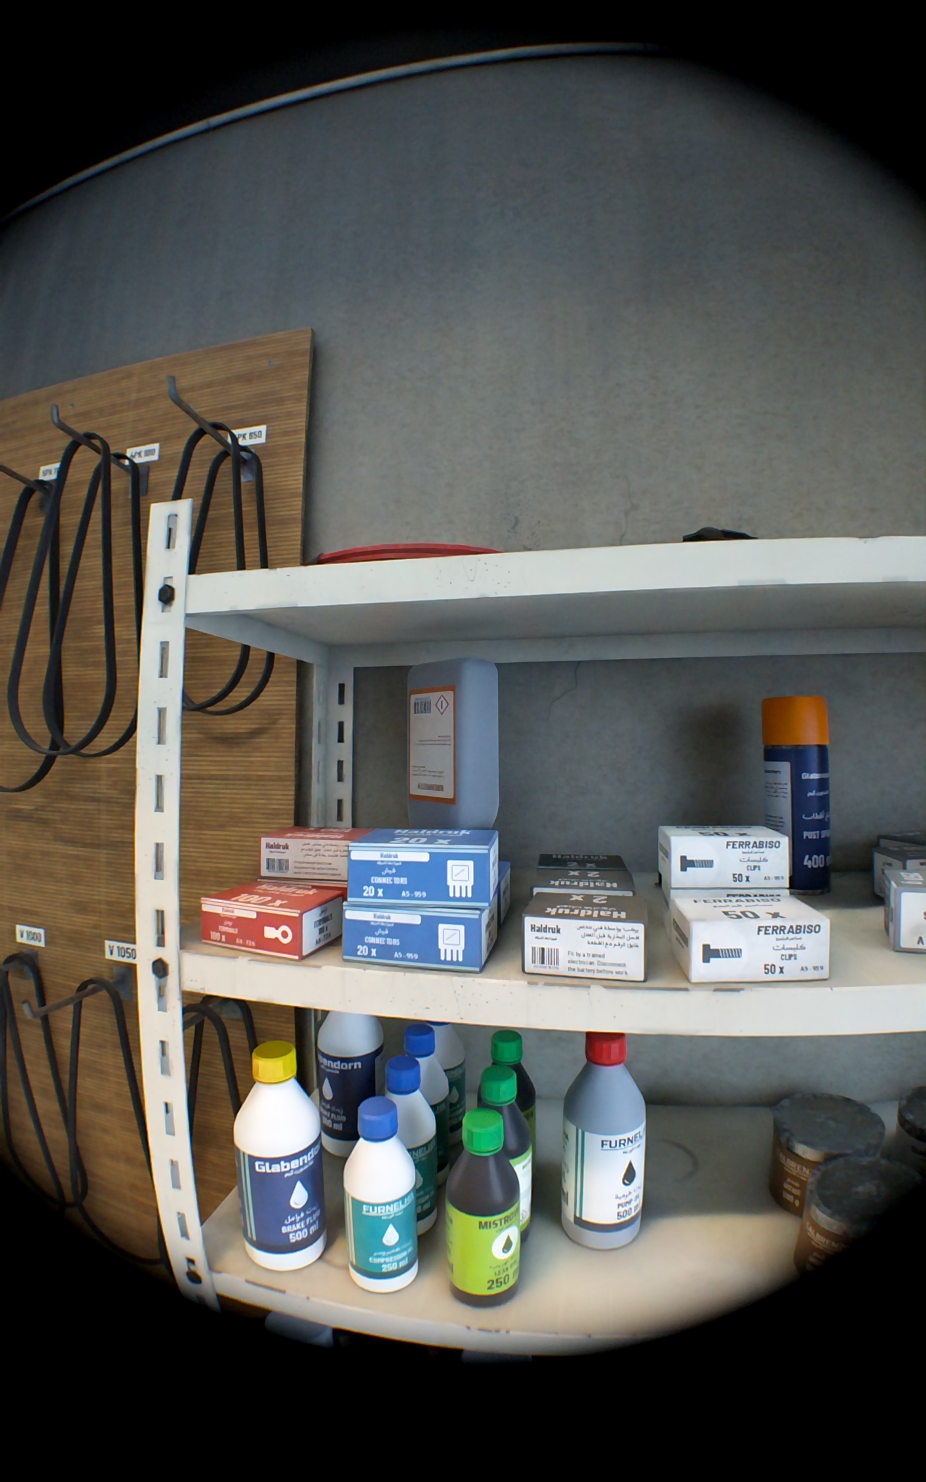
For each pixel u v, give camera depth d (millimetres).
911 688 642
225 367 811
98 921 773
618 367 738
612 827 692
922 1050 602
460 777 577
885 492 665
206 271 877
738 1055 642
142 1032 407
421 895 389
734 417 706
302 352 789
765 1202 463
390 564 404
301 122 878
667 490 714
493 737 602
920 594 485
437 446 774
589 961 367
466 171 807
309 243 844
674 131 754
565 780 706
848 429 679
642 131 763
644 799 688
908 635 637
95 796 789
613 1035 469
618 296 747
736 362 711
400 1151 413
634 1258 414
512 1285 378
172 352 872
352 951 397
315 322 827
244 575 424
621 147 766
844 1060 618
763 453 696
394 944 391
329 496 796
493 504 752
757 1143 554
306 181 859
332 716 757
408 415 785
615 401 735
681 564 368
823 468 681
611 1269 404
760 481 694
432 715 609
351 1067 561
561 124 787
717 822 671
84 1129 754
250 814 743
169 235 902
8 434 886
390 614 575
